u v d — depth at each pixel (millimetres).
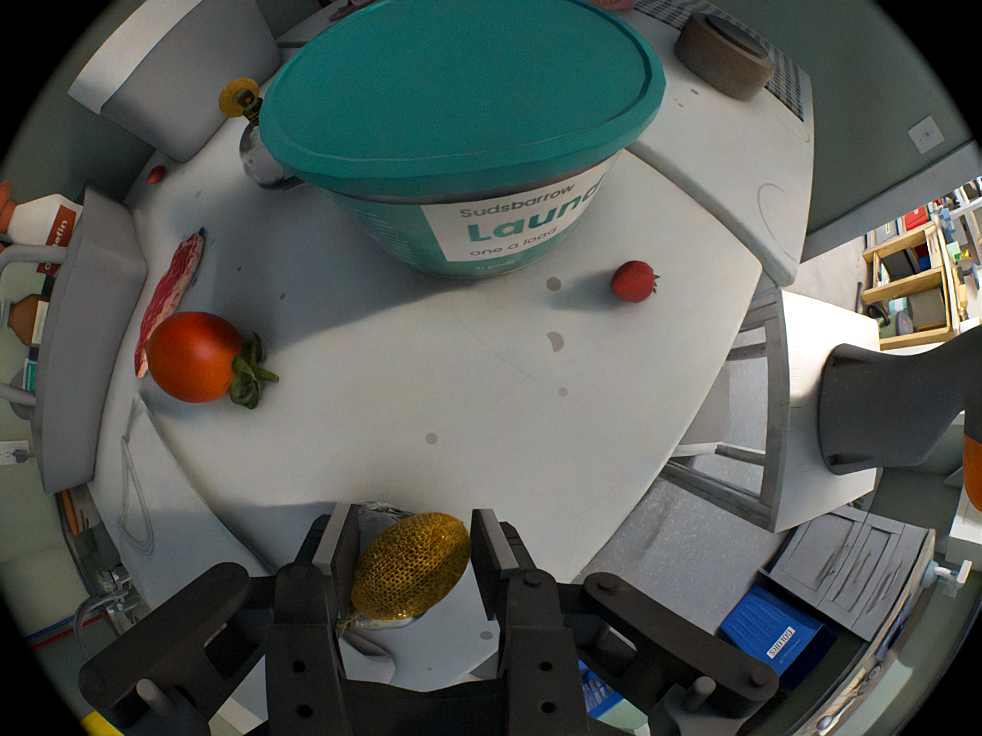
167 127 124
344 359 171
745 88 163
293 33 203
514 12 73
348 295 173
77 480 136
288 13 225
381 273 173
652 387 168
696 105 183
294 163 68
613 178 174
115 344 168
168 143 142
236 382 148
